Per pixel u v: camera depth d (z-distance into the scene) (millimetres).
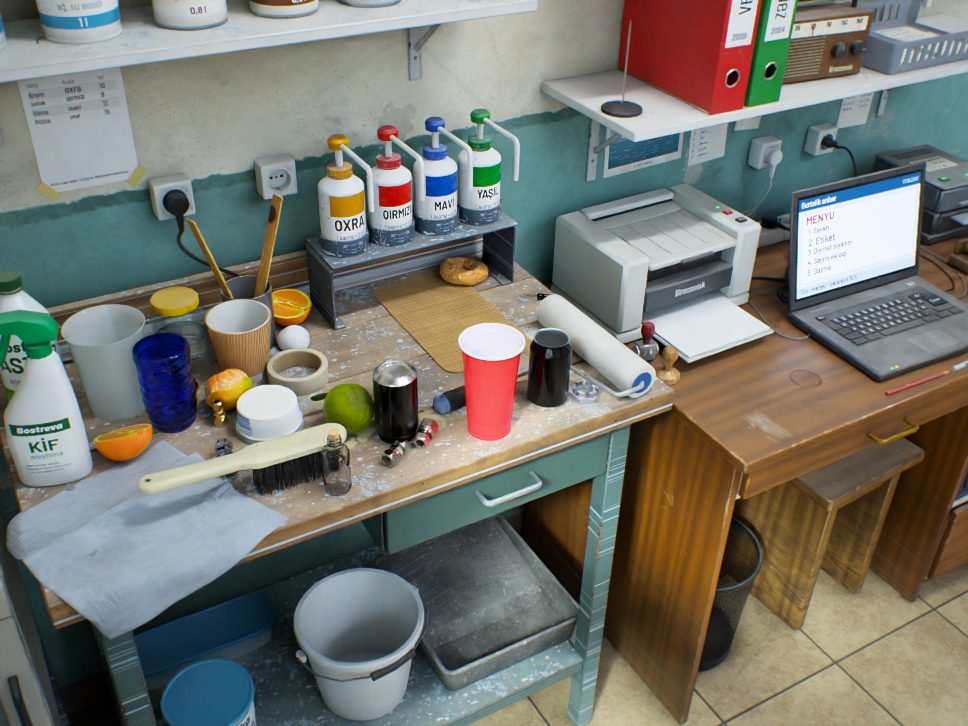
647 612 2122
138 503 1359
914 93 2502
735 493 1767
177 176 1635
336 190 1650
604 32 1936
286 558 2218
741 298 2093
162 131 1601
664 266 1918
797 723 2139
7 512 1807
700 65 1772
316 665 1787
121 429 1470
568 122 2002
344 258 1709
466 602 2064
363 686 1782
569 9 1870
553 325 1724
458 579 2104
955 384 1912
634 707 2164
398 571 2104
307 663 1973
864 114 2444
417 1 1546
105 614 1259
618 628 2255
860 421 1800
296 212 1796
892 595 2451
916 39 2187
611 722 2132
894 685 2227
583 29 1908
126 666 1383
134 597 1265
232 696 1712
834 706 2177
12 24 1398
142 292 1681
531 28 1849
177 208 1614
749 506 2349
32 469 1380
